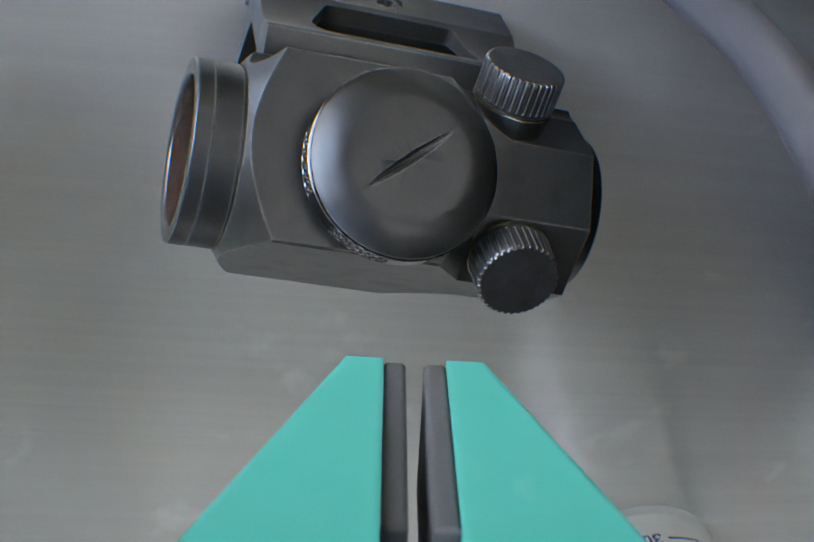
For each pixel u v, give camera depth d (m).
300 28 0.247
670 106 0.309
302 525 0.085
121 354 0.323
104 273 0.308
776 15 0.197
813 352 0.367
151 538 0.362
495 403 0.109
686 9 0.213
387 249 0.217
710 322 0.353
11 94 0.276
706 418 0.374
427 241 0.219
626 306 0.343
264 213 0.218
